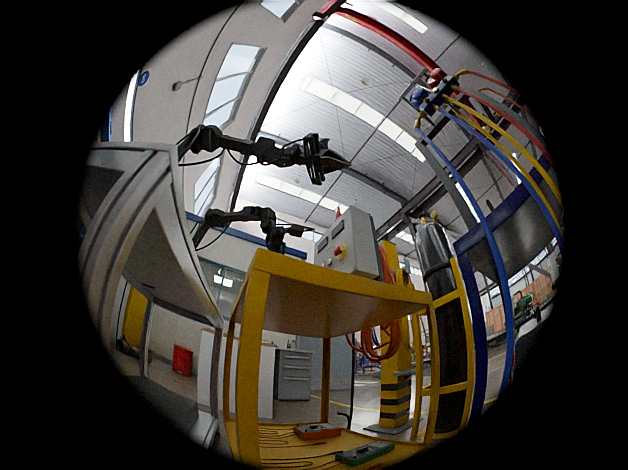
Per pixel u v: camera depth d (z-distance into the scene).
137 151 0.114
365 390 2.262
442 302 0.740
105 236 0.061
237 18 0.910
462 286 0.664
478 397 0.129
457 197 0.401
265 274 0.295
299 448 0.276
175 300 0.606
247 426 0.130
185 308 0.700
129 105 0.466
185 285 0.297
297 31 3.540
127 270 0.433
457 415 0.312
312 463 0.169
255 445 0.106
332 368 2.774
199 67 1.367
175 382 0.905
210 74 1.801
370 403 1.388
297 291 0.355
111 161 0.087
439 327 0.733
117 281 0.075
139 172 0.100
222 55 1.626
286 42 3.734
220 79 2.314
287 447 0.274
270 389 1.055
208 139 0.517
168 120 1.575
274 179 12.414
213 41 1.077
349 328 0.654
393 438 0.437
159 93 0.994
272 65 4.549
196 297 0.352
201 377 0.881
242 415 0.141
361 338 0.721
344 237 0.748
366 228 0.759
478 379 0.163
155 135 1.456
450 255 0.902
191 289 0.310
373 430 0.615
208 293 0.435
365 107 8.400
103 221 0.066
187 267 0.264
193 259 0.289
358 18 3.144
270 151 0.516
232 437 0.253
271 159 0.521
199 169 3.940
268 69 4.507
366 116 8.843
